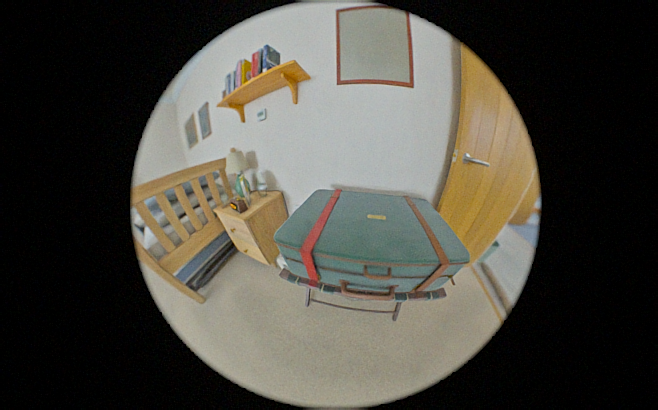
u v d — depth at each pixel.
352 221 0.352
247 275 0.751
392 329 0.438
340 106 0.510
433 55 0.224
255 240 0.616
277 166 0.778
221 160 0.648
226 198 0.620
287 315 0.535
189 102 0.568
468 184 0.381
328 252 0.252
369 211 0.400
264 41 0.298
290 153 0.710
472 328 0.254
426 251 0.226
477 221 0.448
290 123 0.608
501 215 0.369
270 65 0.314
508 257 0.524
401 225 0.324
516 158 0.205
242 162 0.655
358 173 0.681
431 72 0.282
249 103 0.561
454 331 0.297
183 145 0.958
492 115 0.190
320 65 0.394
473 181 0.365
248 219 0.560
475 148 0.295
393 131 0.515
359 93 0.452
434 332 0.345
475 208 0.420
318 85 0.463
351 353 0.346
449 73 0.246
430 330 0.364
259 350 0.303
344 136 0.593
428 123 0.434
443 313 0.425
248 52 0.337
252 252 0.720
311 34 0.279
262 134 0.674
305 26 0.246
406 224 0.326
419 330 0.388
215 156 0.881
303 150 0.683
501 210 0.358
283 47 0.332
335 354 0.344
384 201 0.467
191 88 0.471
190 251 0.431
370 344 0.381
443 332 0.322
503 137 0.205
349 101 0.487
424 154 0.523
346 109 0.513
